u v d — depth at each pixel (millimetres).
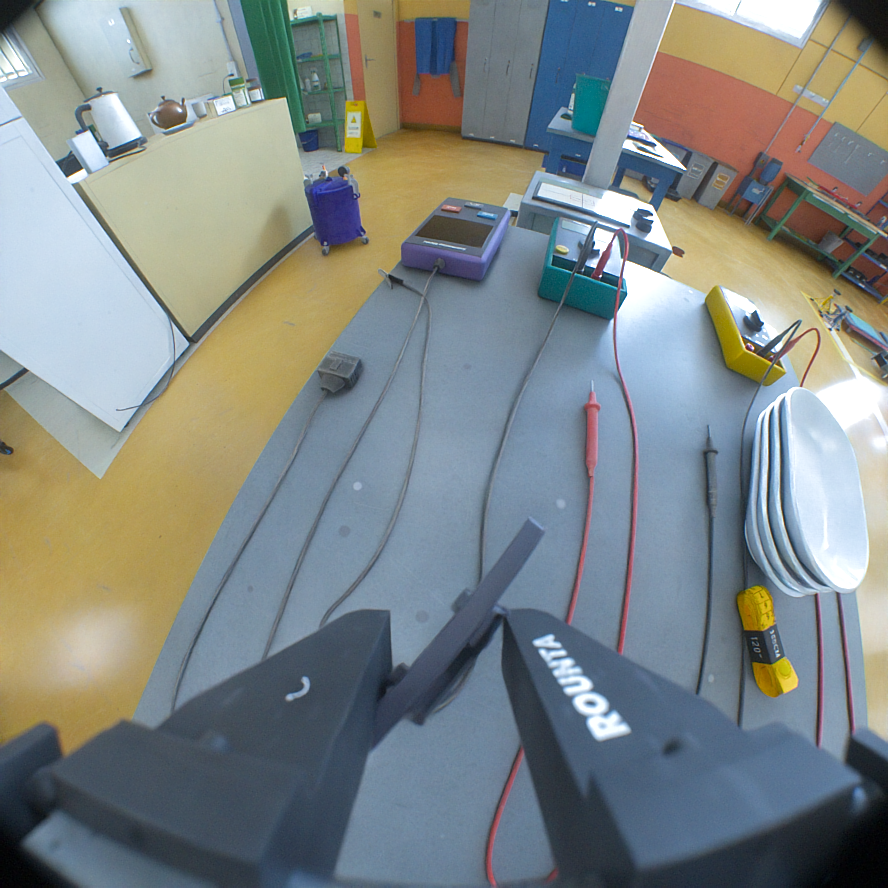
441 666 74
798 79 1508
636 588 215
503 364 320
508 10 1898
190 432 1084
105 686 612
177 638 183
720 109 2134
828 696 149
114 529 871
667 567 222
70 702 561
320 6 1747
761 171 2416
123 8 865
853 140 1595
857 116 1426
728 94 1971
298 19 1725
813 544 176
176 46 1125
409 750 160
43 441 1030
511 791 145
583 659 63
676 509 247
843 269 2354
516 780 149
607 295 335
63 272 636
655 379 321
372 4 1974
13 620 641
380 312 355
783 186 2360
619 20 1675
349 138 2822
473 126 3157
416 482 257
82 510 890
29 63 945
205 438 1074
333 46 2091
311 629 198
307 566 221
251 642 189
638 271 440
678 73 2042
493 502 250
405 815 136
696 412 301
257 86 988
